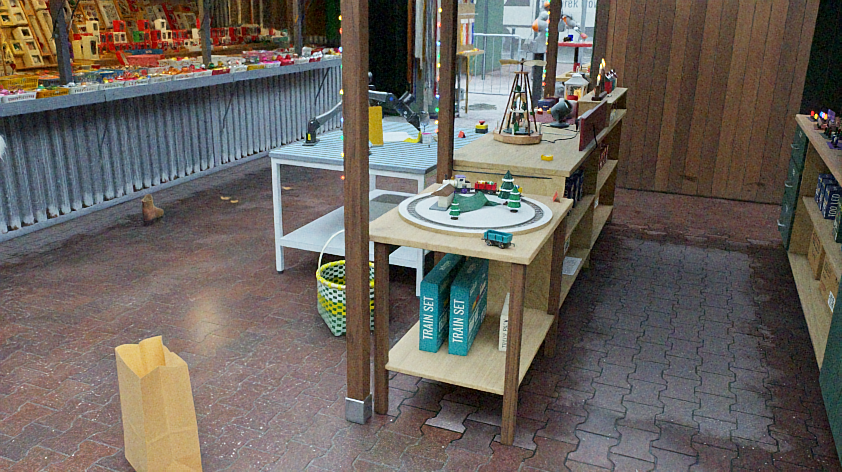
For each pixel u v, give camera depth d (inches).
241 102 273.95
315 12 349.42
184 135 246.30
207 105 255.52
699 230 205.65
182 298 152.88
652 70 236.50
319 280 137.94
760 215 221.62
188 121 248.23
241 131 276.71
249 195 234.18
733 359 130.59
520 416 111.42
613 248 189.13
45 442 102.80
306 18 348.92
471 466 99.08
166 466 93.24
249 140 282.24
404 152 160.91
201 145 255.30
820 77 183.52
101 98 196.56
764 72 224.10
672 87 235.57
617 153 206.09
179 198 229.25
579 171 163.69
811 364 129.21
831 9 178.44
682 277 169.83
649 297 157.75
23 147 189.00
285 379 120.98
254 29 338.77
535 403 115.01
